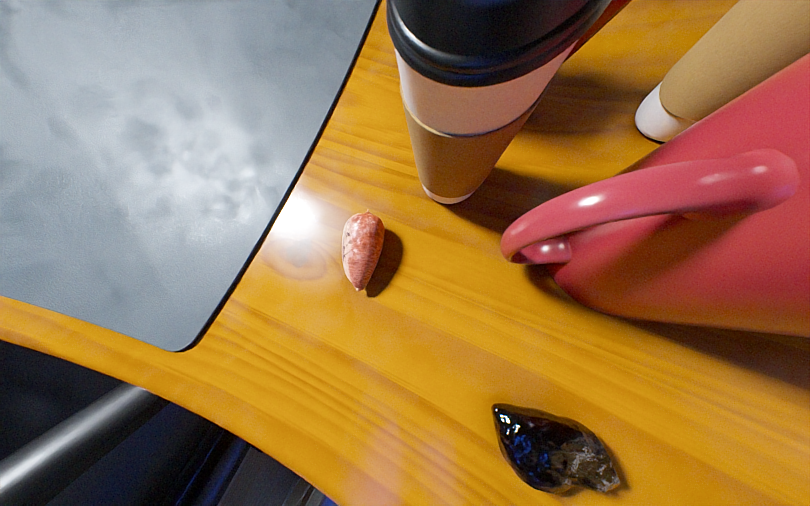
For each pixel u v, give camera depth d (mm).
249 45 212
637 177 64
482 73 63
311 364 142
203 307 157
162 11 226
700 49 127
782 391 119
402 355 137
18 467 176
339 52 200
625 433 119
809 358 121
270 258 165
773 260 65
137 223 179
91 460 187
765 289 70
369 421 131
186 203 180
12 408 334
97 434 185
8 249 181
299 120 189
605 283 105
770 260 65
